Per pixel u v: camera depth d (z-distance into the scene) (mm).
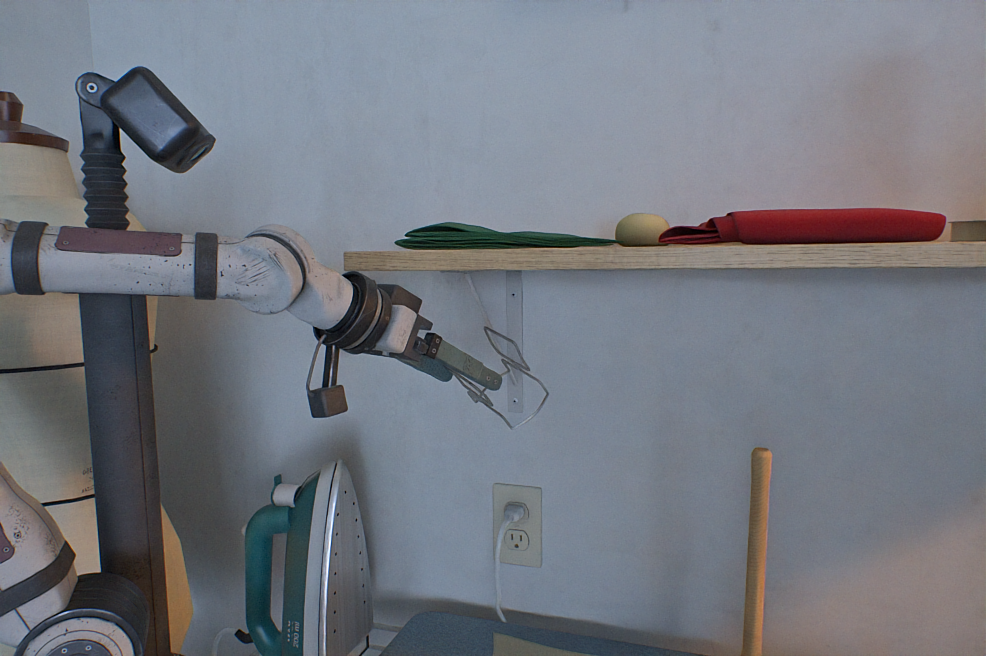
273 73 1021
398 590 1050
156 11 1075
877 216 568
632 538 926
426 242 732
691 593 909
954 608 812
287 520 827
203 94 1064
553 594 971
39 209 732
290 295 542
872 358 811
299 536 814
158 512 636
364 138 986
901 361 802
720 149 839
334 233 1018
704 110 840
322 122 1005
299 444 1078
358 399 1036
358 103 983
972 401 783
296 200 1032
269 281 536
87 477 757
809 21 794
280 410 1082
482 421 976
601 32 868
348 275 629
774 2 803
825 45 791
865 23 776
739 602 890
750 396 859
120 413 602
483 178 937
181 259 513
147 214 1123
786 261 579
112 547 612
